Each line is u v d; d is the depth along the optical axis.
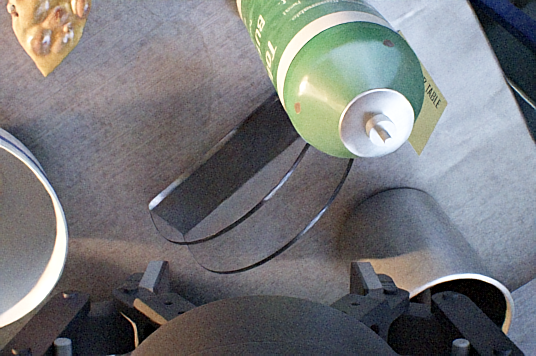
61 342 0.210
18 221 0.524
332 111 0.347
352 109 0.335
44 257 0.508
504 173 0.600
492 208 0.616
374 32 0.351
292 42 0.370
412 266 0.507
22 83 0.493
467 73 0.549
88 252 0.567
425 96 0.540
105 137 0.523
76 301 0.244
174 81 0.512
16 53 0.482
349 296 0.237
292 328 0.154
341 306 0.228
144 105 0.517
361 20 0.359
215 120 0.532
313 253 0.605
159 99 0.517
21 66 0.487
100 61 0.496
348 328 0.164
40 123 0.509
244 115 0.534
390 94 0.335
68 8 0.466
